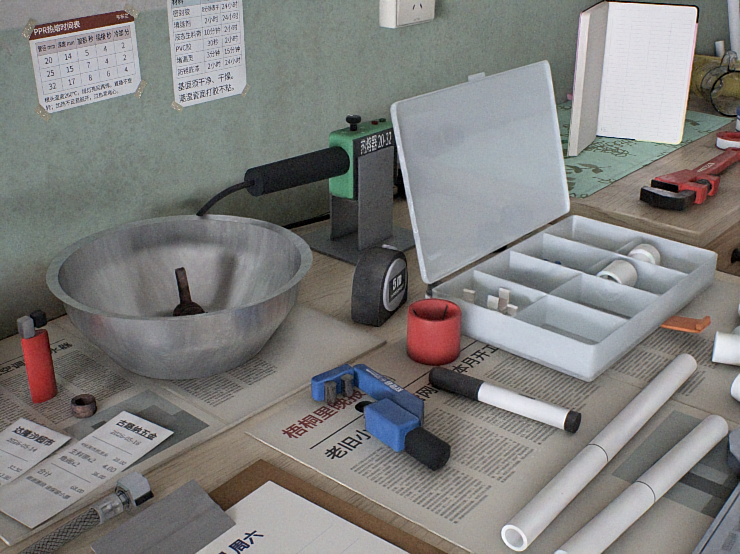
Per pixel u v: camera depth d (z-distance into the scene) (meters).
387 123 1.071
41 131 0.891
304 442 0.728
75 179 0.936
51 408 0.767
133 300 0.912
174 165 1.028
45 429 0.734
